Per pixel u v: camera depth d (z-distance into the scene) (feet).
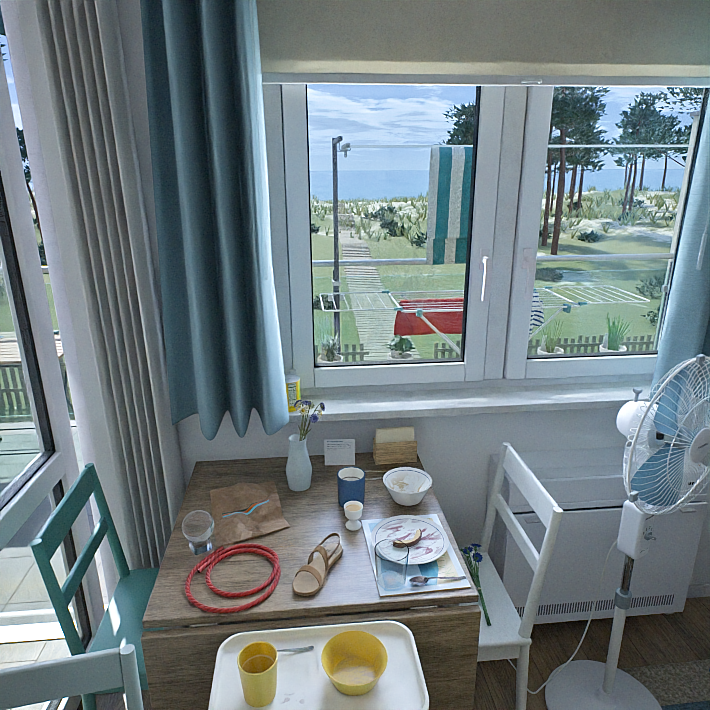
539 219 5.757
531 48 5.000
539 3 4.891
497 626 5.116
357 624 3.859
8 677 3.156
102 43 4.229
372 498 5.380
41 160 5.173
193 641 3.930
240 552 4.604
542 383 6.430
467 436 6.367
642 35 5.058
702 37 5.115
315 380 6.079
